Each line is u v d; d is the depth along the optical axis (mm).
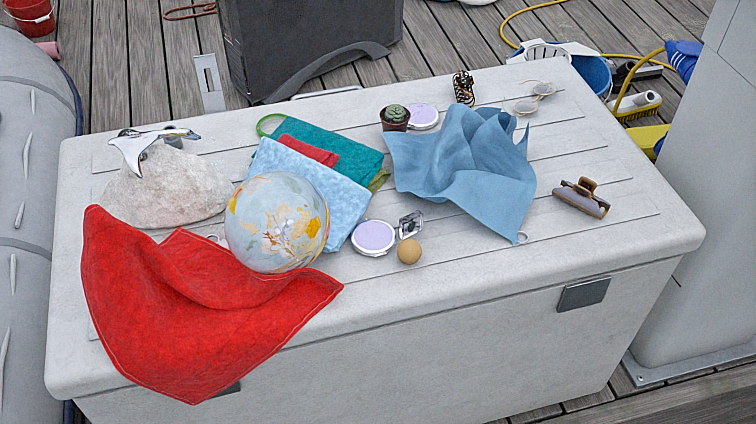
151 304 895
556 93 1292
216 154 1170
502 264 1004
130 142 961
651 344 1444
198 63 1250
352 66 2315
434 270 996
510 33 2458
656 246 1042
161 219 1033
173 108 2152
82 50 2374
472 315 1043
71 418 1242
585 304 1104
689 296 1301
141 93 2205
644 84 2248
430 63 2326
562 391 1377
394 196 1101
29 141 1575
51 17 2426
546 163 1157
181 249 1010
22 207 1434
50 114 1699
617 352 1307
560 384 1346
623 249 1030
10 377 1170
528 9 2559
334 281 932
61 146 1188
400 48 2388
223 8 1984
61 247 1024
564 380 1337
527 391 1326
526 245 1030
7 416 1122
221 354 914
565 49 1928
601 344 1258
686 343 1451
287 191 892
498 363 1195
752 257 1249
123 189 1015
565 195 1070
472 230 1047
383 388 1142
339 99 1278
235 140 1191
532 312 1090
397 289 972
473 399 1282
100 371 885
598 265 1031
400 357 1078
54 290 971
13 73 1724
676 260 1096
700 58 1120
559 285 1052
